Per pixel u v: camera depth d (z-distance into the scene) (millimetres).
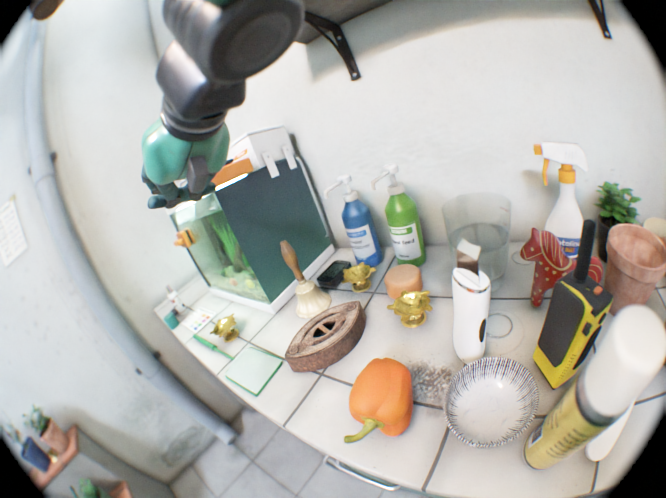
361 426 227
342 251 684
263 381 333
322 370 330
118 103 635
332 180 620
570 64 174
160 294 834
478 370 208
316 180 649
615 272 141
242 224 457
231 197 437
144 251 790
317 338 349
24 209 336
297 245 580
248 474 691
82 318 536
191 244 604
